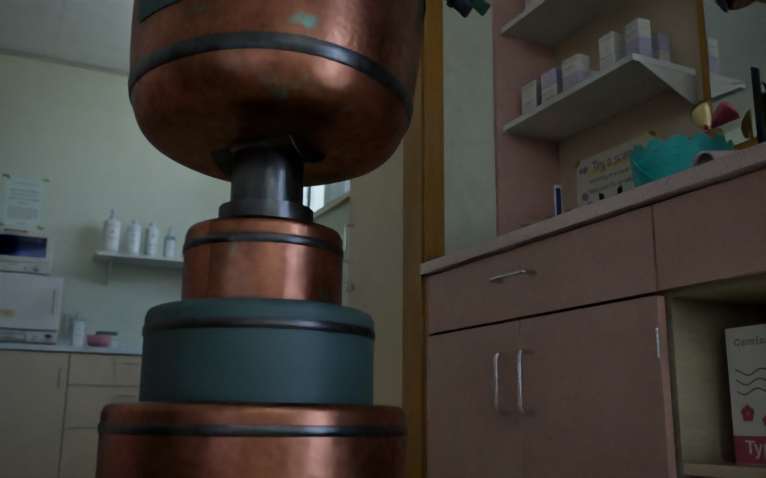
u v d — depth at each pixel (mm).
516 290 1677
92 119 4644
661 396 1283
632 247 1378
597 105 2041
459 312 1878
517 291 1674
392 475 923
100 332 4278
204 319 901
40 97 4541
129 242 4446
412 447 1992
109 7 4036
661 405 1281
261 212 1011
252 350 890
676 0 1944
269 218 971
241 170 1048
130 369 4046
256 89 938
